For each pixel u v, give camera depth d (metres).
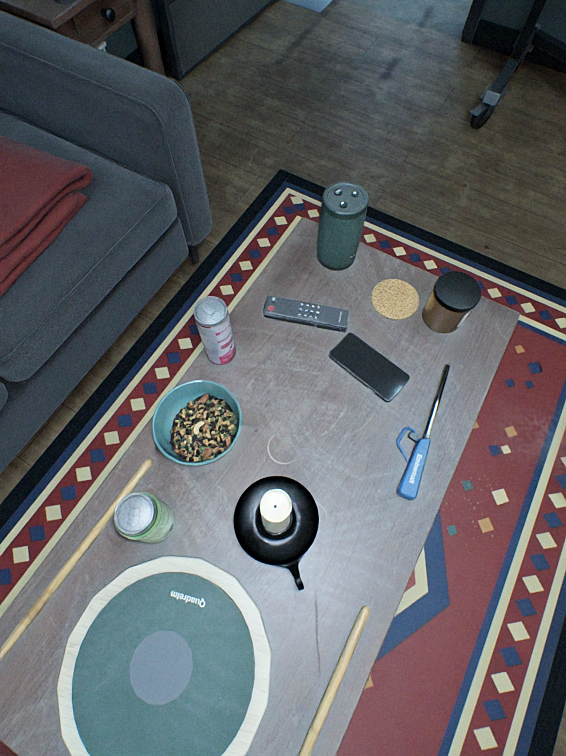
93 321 1.077
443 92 1.893
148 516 0.612
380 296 0.909
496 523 1.138
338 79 1.923
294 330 0.879
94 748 0.578
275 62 1.969
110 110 0.984
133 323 1.386
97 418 1.247
